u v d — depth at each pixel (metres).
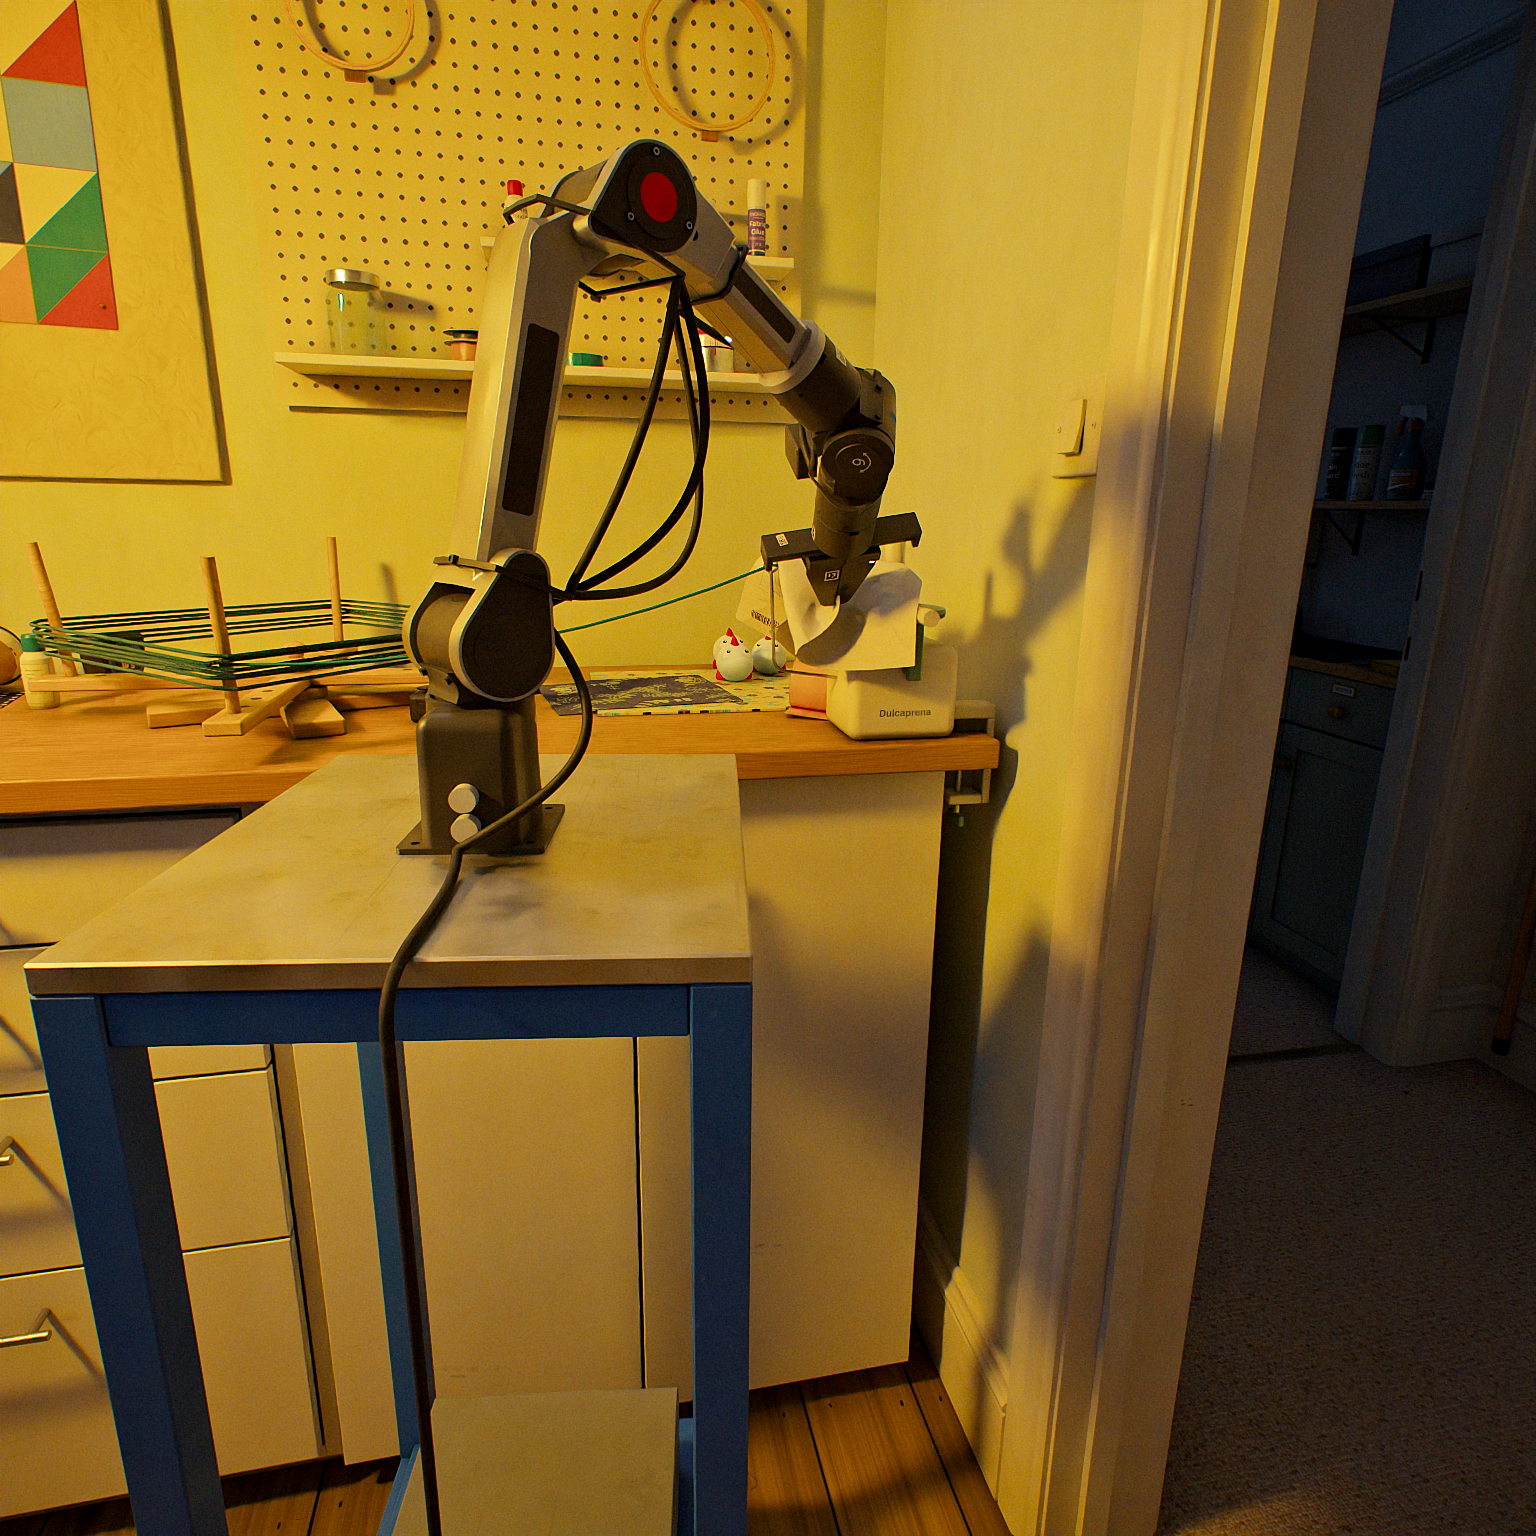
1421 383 2.393
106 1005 0.450
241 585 1.350
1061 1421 1.025
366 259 1.265
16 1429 1.020
